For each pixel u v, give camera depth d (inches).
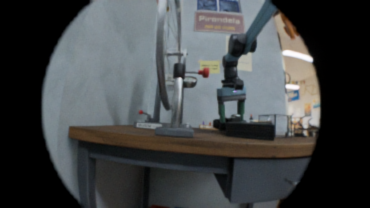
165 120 35.44
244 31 37.16
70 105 11.34
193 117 35.03
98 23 13.73
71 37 11.09
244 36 11.62
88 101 13.89
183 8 39.81
